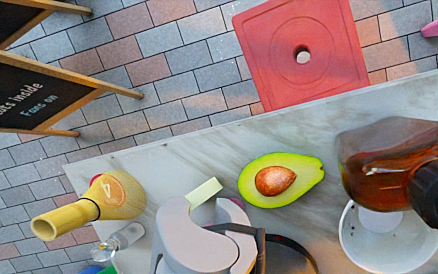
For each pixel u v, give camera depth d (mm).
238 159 328
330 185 327
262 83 577
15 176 1232
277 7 531
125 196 331
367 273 360
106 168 348
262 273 187
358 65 548
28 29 882
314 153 317
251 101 1031
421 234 300
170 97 1055
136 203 344
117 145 1138
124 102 1078
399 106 292
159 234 176
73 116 1117
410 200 116
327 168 321
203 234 186
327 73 560
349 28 529
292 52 555
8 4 737
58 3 850
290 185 295
